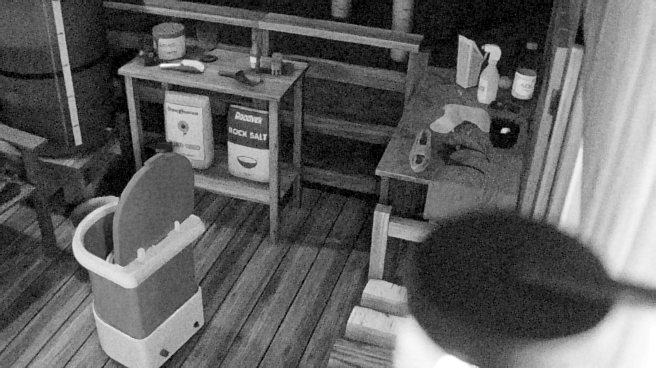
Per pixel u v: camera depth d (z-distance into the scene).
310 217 3.625
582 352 0.255
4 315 2.924
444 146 2.496
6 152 3.400
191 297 2.789
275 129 3.082
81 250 2.463
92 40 3.204
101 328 2.679
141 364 2.648
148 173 2.294
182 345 2.843
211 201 3.708
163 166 2.356
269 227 3.540
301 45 5.584
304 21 3.282
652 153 0.497
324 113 4.620
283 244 3.430
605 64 0.883
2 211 2.859
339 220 3.614
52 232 3.201
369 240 3.484
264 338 2.899
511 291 0.274
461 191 2.345
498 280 0.279
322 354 2.838
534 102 2.911
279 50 5.481
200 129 3.395
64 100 3.220
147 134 3.900
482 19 6.304
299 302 3.091
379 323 1.849
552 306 0.267
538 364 0.252
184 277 2.715
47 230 3.173
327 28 3.216
